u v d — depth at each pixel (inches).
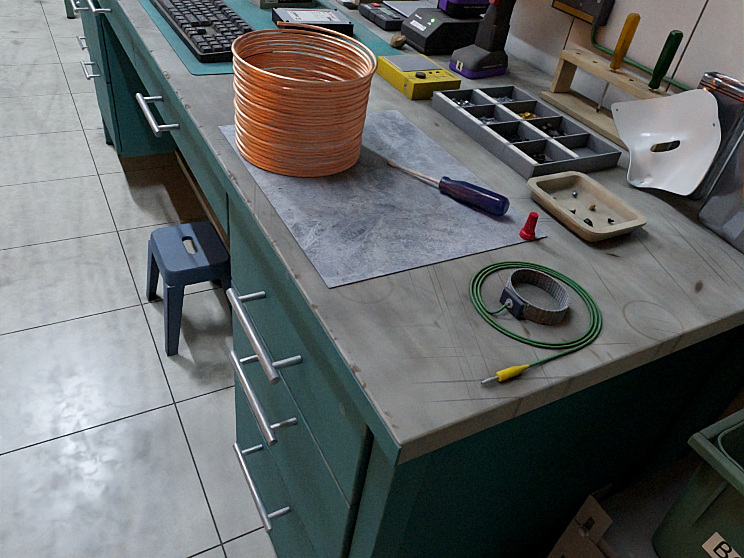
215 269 59.69
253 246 29.13
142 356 62.00
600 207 30.65
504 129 35.96
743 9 33.65
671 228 30.17
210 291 71.32
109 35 70.97
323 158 28.83
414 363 20.31
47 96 106.39
